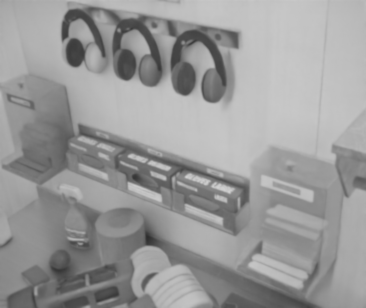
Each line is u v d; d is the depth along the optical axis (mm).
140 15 1637
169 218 2018
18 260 2124
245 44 1485
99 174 2014
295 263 1582
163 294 996
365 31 1277
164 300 992
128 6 1669
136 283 1232
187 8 1544
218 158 1736
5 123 2388
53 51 1975
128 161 1883
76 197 2044
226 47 1526
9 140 2433
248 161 1668
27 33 2016
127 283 1236
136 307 1013
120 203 2156
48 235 2243
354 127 1034
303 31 1368
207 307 1007
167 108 1768
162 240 2085
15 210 2699
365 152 958
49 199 2431
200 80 1635
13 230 2284
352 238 1569
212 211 1746
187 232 1994
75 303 1235
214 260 1975
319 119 1456
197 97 1672
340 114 1412
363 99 1356
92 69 1745
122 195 2124
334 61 1356
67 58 1782
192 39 1491
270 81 1492
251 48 1480
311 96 1438
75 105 2042
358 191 1486
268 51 1453
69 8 1803
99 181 2005
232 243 1878
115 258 1959
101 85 1906
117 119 1938
